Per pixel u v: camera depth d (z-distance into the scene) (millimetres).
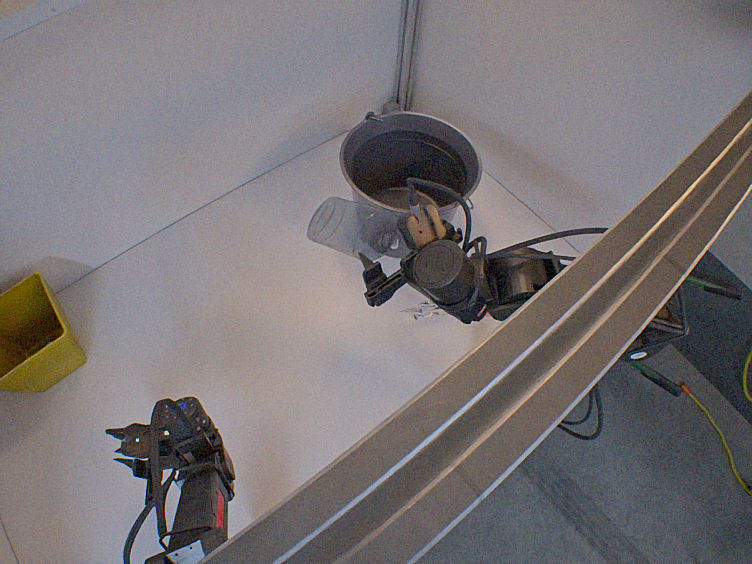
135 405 907
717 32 600
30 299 896
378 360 984
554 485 1653
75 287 1040
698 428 1771
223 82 944
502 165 1210
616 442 1741
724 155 240
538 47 908
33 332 940
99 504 802
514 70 996
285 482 849
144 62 790
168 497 820
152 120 894
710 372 1851
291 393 939
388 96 1347
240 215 1166
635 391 1854
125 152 903
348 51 1111
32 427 865
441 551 1528
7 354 878
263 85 1021
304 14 945
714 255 1562
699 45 638
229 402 923
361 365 977
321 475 138
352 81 1201
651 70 736
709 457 1705
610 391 1852
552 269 524
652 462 1698
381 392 949
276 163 1245
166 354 968
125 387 925
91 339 975
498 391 164
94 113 793
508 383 165
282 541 128
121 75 777
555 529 1570
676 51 677
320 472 140
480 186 1251
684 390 1837
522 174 1168
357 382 958
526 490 1643
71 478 821
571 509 1607
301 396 937
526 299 502
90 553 754
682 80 698
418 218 544
